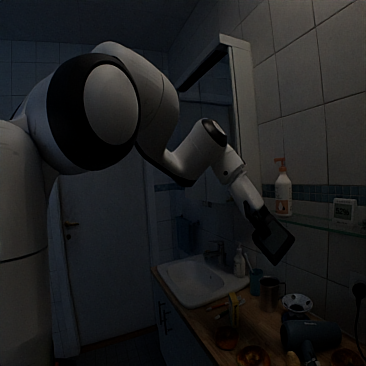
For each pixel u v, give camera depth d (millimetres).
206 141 520
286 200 753
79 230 1790
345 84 574
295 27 712
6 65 1426
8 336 141
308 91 702
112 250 1920
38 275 173
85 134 165
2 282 141
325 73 631
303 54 699
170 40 1819
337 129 617
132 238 2002
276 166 891
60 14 1298
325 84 636
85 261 1813
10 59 1436
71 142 167
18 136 165
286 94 798
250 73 952
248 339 676
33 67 1515
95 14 1367
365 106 528
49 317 189
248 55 947
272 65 846
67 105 154
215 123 555
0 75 1411
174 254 2098
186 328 873
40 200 184
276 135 875
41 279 178
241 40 929
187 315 856
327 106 640
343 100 587
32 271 166
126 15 1430
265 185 965
